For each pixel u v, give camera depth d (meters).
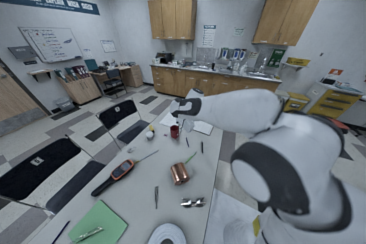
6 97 1.701
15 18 1.550
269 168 0.121
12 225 0.873
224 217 0.554
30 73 1.771
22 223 0.895
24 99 1.914
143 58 3.422
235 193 1.216
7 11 1.460
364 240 0.094
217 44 2.418
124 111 1.365
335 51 1.720
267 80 1.980
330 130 0.150
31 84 1.953
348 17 1.440
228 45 2.347
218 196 0.635
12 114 1.815
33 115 2.087
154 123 1.069
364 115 2.036
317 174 0.119
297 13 1.488
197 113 0.307
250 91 0.192
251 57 2.311
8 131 1.814
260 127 0.182
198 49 2.640
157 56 2.869
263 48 2.133
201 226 0.474
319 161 0.122
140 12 2.609
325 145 0.132
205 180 0.643
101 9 2.639
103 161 1.490
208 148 0.838
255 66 2.383
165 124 1.055
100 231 0.430
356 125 2.197
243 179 0.149
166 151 0.805
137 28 2.894
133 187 0.598
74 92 2.443
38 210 0.991
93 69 2.799
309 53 1.887
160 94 3.390
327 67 1.888
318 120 0.165
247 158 0.144
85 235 0.422
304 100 2.078
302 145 0.131
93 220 0.465
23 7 1.585
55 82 2.282
